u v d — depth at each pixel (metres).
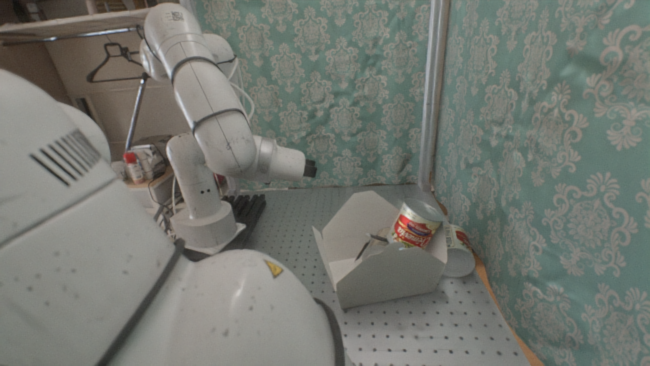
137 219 0.124
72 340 0.097
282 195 1.032
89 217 0.104
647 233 0.271
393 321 0.529
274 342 0.121
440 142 0.849
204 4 0.826
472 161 0.641
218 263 0.138
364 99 0.910
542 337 0.433
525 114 0.441
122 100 2.256
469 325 0.513
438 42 0.782
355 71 0.868
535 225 0.417
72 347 0.097
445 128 0.804
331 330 0.162
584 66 0.321
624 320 0.295
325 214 0.888
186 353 0.112
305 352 0.130
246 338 0.116
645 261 0.272
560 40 0.356
